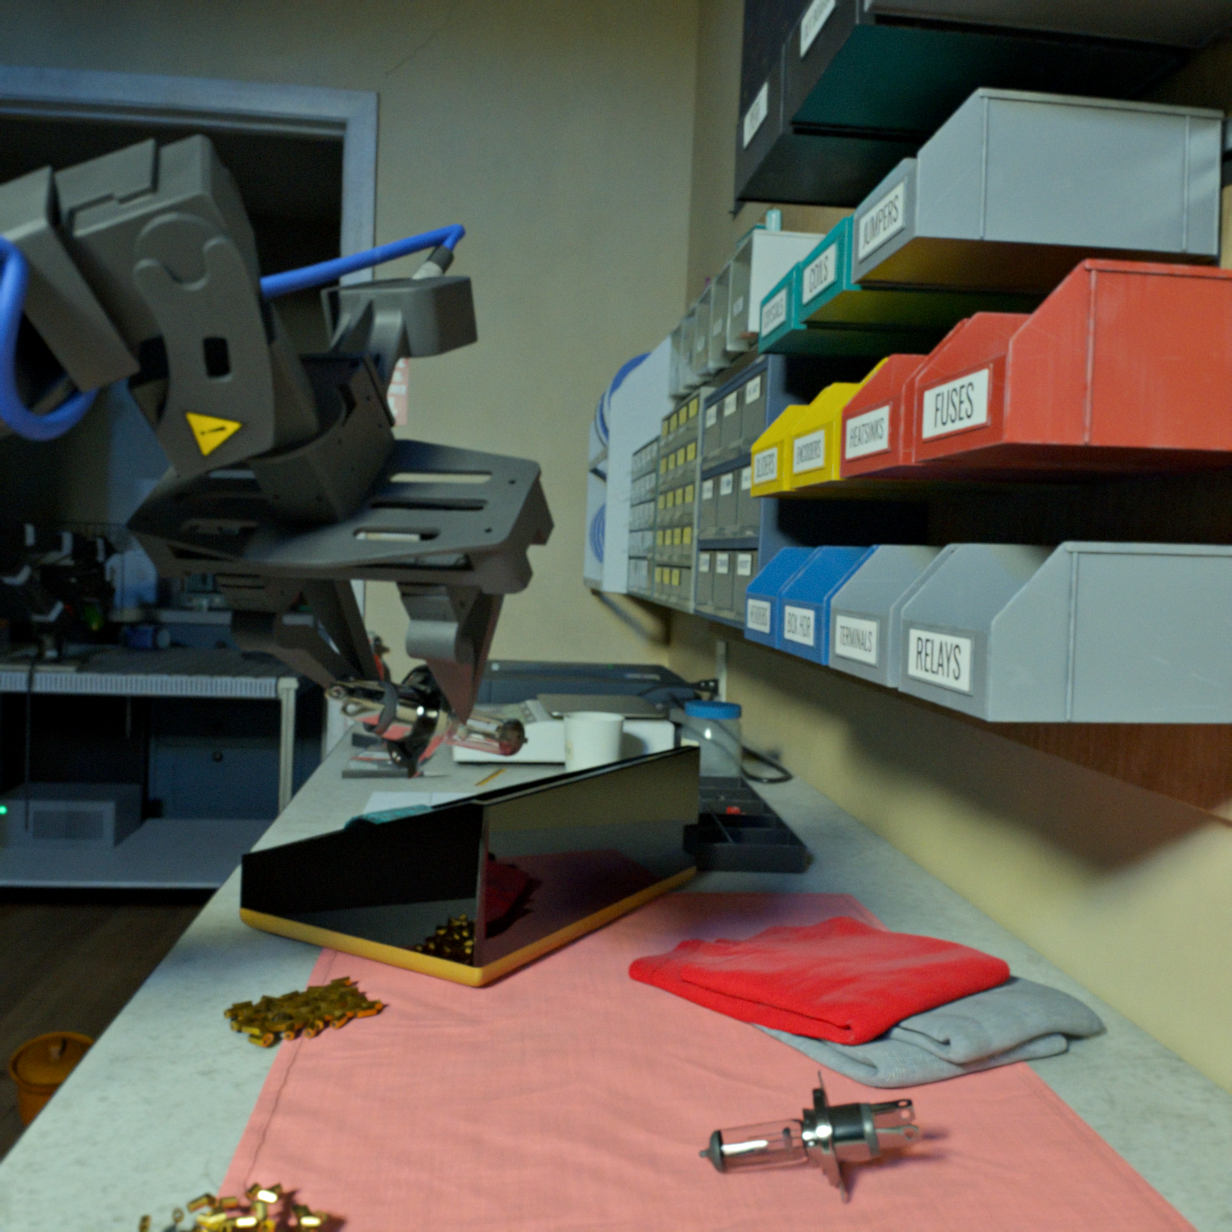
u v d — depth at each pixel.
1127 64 0.647
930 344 0.876
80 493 4.470
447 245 0.477
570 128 2.405
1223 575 0.482
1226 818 0.590
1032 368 0.467
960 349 0.569
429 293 0.417
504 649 2.449
